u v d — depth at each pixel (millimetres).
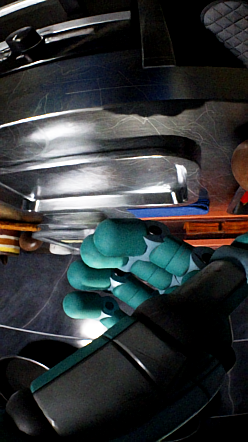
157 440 58
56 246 689
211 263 99
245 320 633
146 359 64
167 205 358
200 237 532
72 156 251
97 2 237
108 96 176
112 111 180
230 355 87
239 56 356
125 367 62
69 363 67
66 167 235
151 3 213
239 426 529
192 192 300
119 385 58
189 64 431
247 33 290
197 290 84
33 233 661
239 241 108
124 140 225
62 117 187
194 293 83
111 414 53
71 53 206
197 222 514
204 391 71
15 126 194
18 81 216
